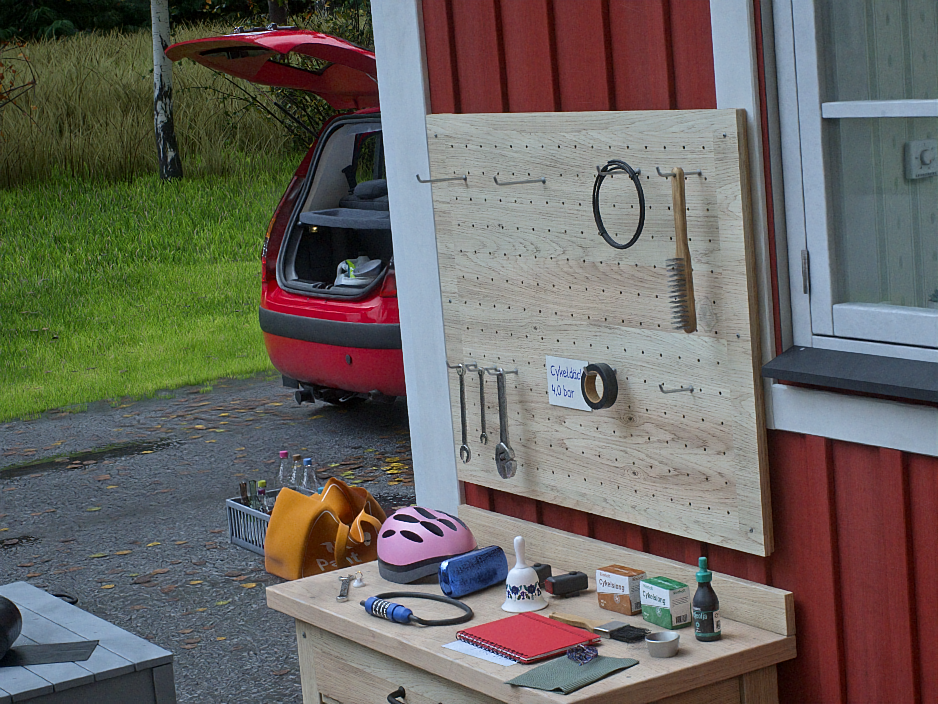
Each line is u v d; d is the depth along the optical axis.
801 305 3.321
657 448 3.586
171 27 38.346
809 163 3.251
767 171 3.305
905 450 3.121
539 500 3.997
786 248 3.332
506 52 3.862
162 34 18.533
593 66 3.621
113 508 8.779
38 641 4.871
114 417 10.963
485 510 4.135
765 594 3.418
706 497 3.493
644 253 3.531
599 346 3.682
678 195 3.347
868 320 3.195
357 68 9.161
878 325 3.179
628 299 3.589
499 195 3.874
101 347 12.983
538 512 3.999
